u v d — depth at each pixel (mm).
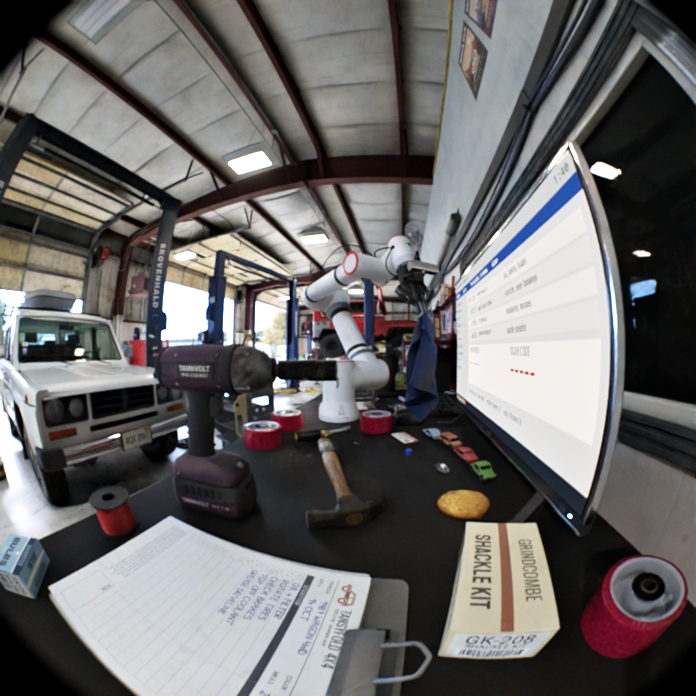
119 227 4495
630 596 54
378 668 82
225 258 4983
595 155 747
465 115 1361
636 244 1487
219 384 304
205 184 4252
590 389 193
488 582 139
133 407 1610
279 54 1730
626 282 2308
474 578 148
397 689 66
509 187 1044
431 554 242
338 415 865
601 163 781
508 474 422
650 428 317
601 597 74
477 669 73
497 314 476
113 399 1409
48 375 1053
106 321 2439
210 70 1651
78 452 948
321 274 11531
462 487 402
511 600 111
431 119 2907
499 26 413
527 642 73
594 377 188
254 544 252
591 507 155
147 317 3103
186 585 143
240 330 11974
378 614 153
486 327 549
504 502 331
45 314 1442
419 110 2751
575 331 223
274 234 7463
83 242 3705
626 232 1368
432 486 419
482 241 1576
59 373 1195
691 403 230
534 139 678
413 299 700
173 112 2129
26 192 1313
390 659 98
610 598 65
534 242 297
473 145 1392
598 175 889
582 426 200
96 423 1213
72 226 3179
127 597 92
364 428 752
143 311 6234
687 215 687
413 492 403
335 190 5251
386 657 101
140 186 2570
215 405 323
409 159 3887
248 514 318
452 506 331
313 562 233
